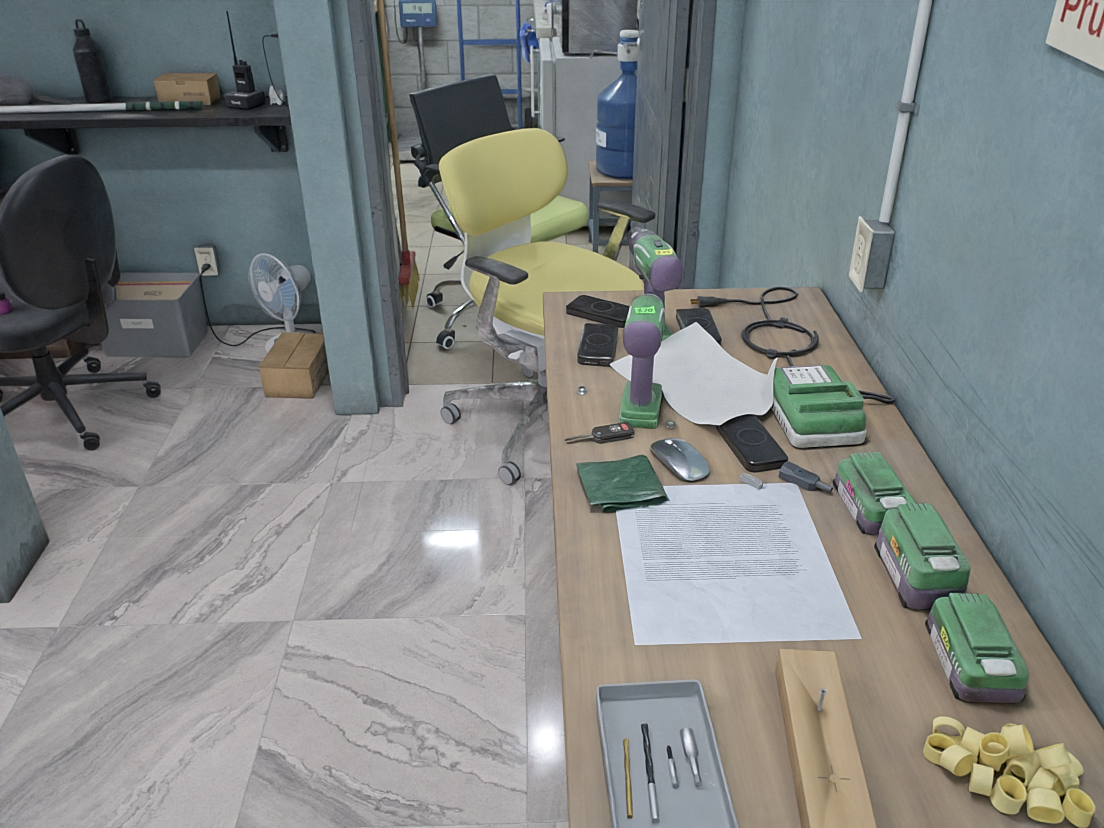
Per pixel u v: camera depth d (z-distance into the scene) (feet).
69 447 10.231
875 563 4.180
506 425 10.561
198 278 12.102
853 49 5.911
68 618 8.036
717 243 9.967
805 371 5.261
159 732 7.027
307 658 7.640
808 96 6.867
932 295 4.831
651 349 4.813
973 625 3.595
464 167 9.117
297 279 11.684
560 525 4.415
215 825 6.375
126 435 10.426
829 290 6.481
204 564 8.612
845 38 6.053
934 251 4.796
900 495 4.319
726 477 4.730
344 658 7.639
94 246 9.554
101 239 9.671
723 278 9.990
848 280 6.093
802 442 4.906
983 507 4.332
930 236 4.840
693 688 3.531
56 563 8.633
